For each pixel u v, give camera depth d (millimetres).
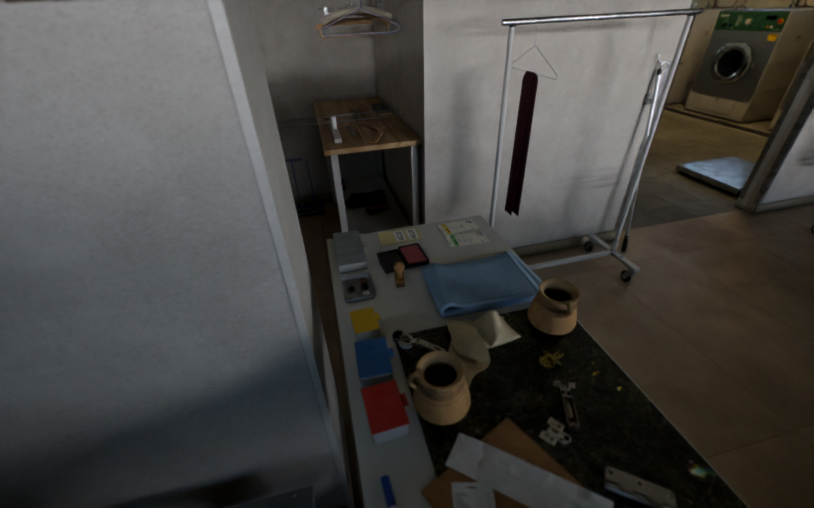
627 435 682
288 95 3017
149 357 753
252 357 819
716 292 2262
